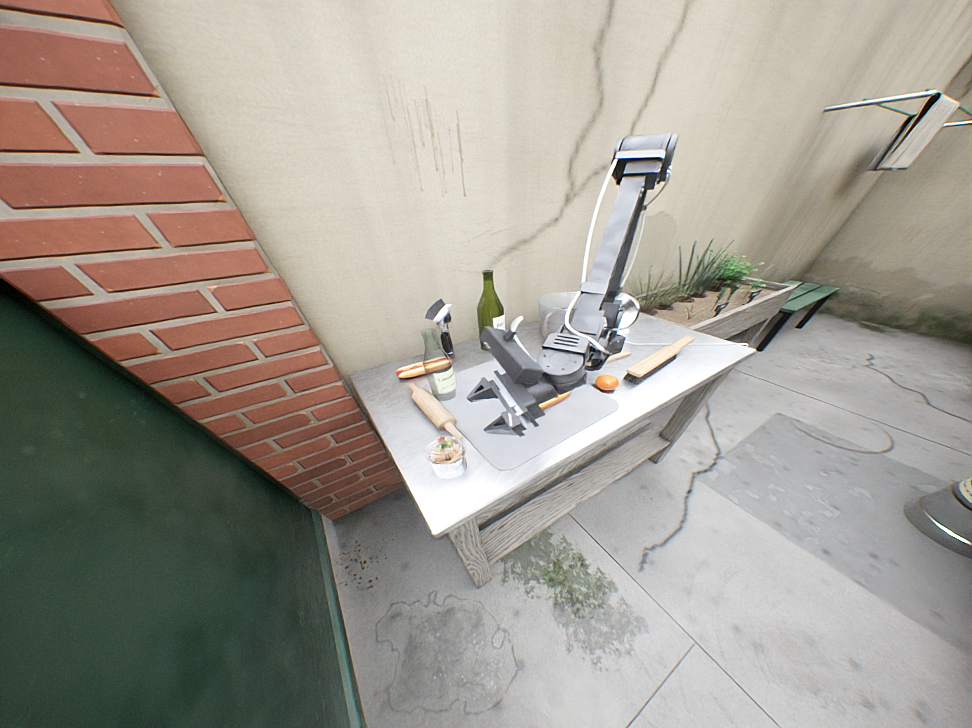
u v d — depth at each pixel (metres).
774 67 0.960
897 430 1.442
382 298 0.740
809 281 2.701
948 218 2.009
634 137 0.445
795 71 1.023
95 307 0.458
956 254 2.046
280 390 0.696
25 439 0.353
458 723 0.686
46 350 0.438
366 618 0.859
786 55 0.956
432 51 0.516
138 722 0.312
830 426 1.476
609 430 0.583
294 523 0.892
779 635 0.804
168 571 0.433
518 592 0.905
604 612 0.857
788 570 0.937
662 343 0.893
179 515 0.506
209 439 0.709
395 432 0.593
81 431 0.423
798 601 0.868
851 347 2.156
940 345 2.149
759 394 1.711
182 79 0.403
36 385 0.398
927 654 0.765
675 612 0.853
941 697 0.702
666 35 0.713
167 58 0.388
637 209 0.564
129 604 0.363
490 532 0.887
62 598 0.308
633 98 0.768
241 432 0.709
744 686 0.725
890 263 2.289
